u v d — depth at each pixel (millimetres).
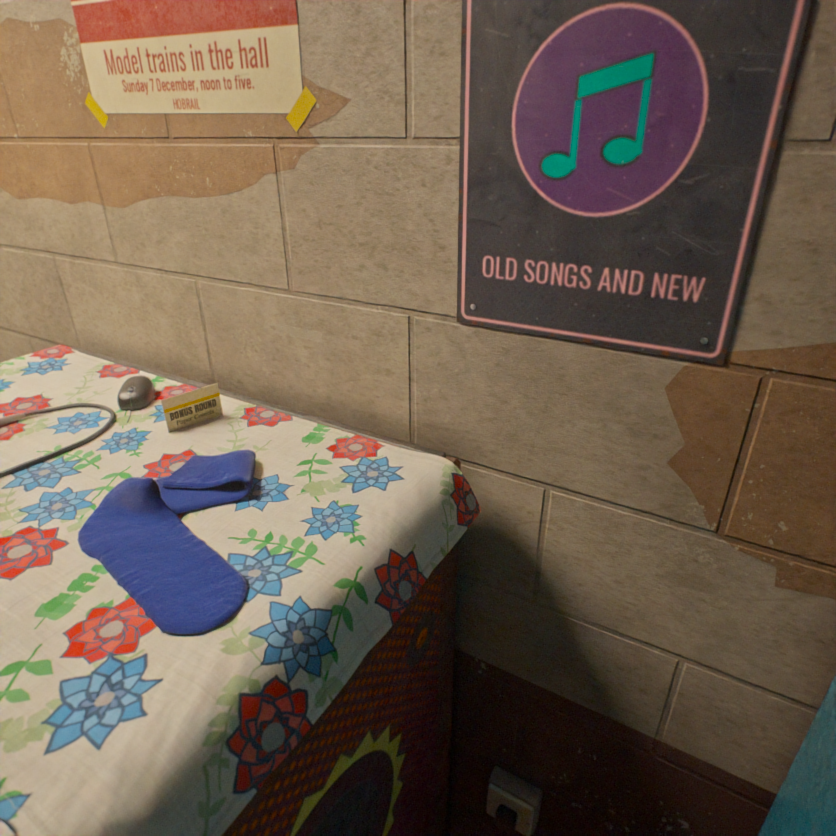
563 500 732
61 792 365
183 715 415
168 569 549
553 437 703
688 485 638
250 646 469
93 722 412
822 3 432
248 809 496
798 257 503
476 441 765
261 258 830
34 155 1007
